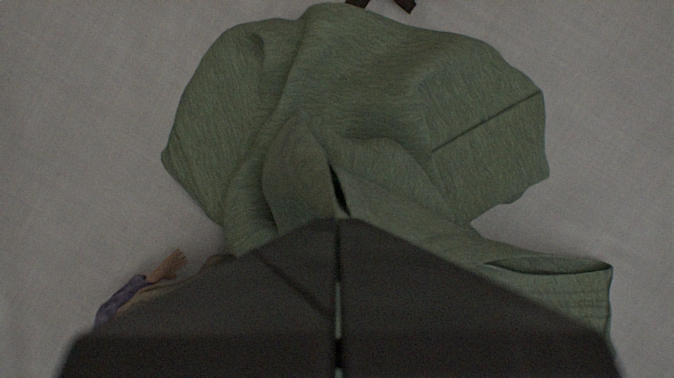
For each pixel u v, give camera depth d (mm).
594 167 262
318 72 241
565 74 258
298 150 172
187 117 254
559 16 256
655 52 255
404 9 256
